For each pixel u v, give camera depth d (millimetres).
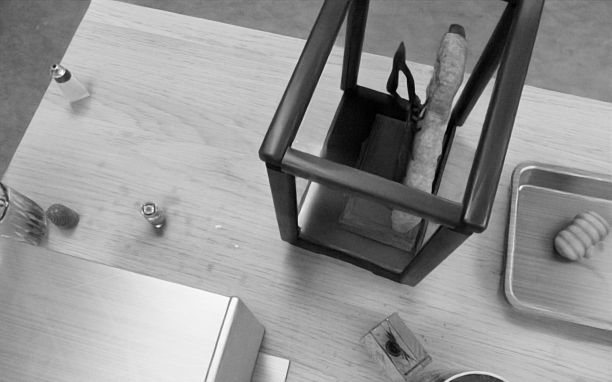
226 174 471
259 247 446
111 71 513
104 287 285
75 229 455
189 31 529
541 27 1588
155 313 280
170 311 280
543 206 455
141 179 471
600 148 476
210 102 499
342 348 416
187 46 522
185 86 506
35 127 492
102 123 492
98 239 451
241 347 316
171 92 503
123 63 516
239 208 460
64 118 495
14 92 1530
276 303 429
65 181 471
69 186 469
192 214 458
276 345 417
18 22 1622
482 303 427
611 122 485
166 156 479
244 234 451
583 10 1609
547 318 398
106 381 268
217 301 282
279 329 422
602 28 1583
